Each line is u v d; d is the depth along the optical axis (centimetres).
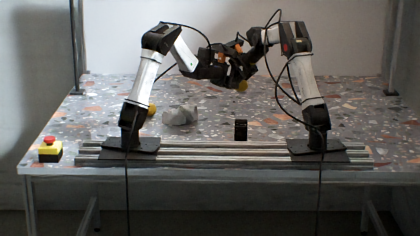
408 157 220.9
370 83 303.2
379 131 244.1
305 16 304.7
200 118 256.4
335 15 304.4
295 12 304.1
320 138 213.1
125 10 305.0
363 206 338.0
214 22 306.4
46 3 324.0
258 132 242.3
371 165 211.2
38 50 332.7
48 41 331.0
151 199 364.0
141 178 214.1
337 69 313.8
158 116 258.3
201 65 235.8
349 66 313.2
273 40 233.8
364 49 310.1
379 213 364.7
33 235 222.6
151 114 256.0
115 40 310.3
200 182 213.5
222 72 247.2
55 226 348.6
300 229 347.2
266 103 274.5
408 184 212.7
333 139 226.5
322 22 305.6
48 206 365.3
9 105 343.4
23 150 352.8
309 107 212.5
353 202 365.4
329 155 213.1
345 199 364.7
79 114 260.0
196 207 366.0
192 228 347.5
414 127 248.4
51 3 324.0
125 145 215.3
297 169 211.1
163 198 363.9
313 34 307.8
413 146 230.3
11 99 342.2
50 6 324.6
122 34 309.1
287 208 366.6
